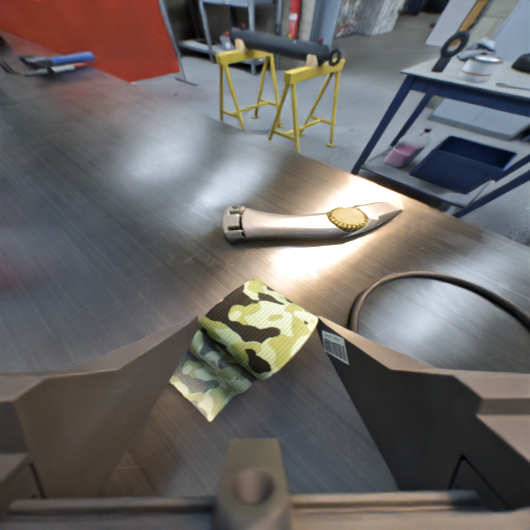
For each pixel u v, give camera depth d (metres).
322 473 0.103
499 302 0.154
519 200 1.494
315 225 0.173
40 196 0.218
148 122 0.320
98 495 0.054
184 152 0.272
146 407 0.071
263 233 0.172
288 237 0.179
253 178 0.241
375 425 0.066
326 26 2.612
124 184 0.231
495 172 1.040
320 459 0.105
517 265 0.176
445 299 0.157
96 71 0.459
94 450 0.052
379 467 0.104
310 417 0.115
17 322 0.143
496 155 1.159
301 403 0.119
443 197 1.198
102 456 0.054
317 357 0.133
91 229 0.192
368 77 3.068
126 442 0.063
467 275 0.170
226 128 0.312
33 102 0.357
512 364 0.132
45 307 0.149
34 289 0.157
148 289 0.158
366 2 4.430
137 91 0.394
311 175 0.246
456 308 0.153
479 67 0.750
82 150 0.271
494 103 0.794
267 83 2.852
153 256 0.176
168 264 0.172
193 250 0.180
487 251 0.184
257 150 0.277
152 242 0.185
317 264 0.174
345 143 1.931
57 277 0.163
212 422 0.113
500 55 1.650
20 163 0.252
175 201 0.216
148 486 0.099
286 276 0.167
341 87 2.803
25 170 0.244
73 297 0.154
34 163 0.252
